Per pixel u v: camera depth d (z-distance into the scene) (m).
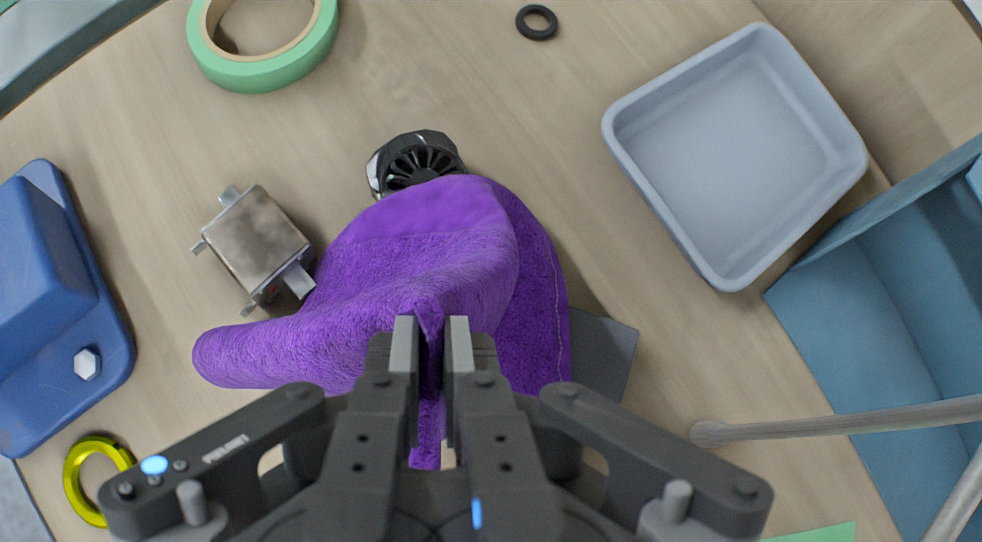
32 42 0.382
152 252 0.358
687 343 0.383
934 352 0.386
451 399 0.154
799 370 0.388
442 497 0.107
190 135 0.379
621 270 0.389
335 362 0.218
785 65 0.428
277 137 0.385
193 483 0.103
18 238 0.279
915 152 0.401
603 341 0.350
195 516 0.101
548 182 0.398
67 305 0.302
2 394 0.308
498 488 0.101
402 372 0.151
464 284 0.215
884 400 0.387
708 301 0.392
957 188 0.305
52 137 0.367
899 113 0.397
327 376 0.231
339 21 0.411
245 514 0.118
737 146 0.420
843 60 0.420
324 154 0.386
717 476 0.111
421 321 0.176
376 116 0.396
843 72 0.427
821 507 0.366
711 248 0.398
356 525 0.087
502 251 0.273
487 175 0.394
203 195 0.370
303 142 0.386
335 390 0.247
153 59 0.389
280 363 0.235
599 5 0.439
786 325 0.391
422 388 0.182
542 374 0.338
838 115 0.411
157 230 0.361
